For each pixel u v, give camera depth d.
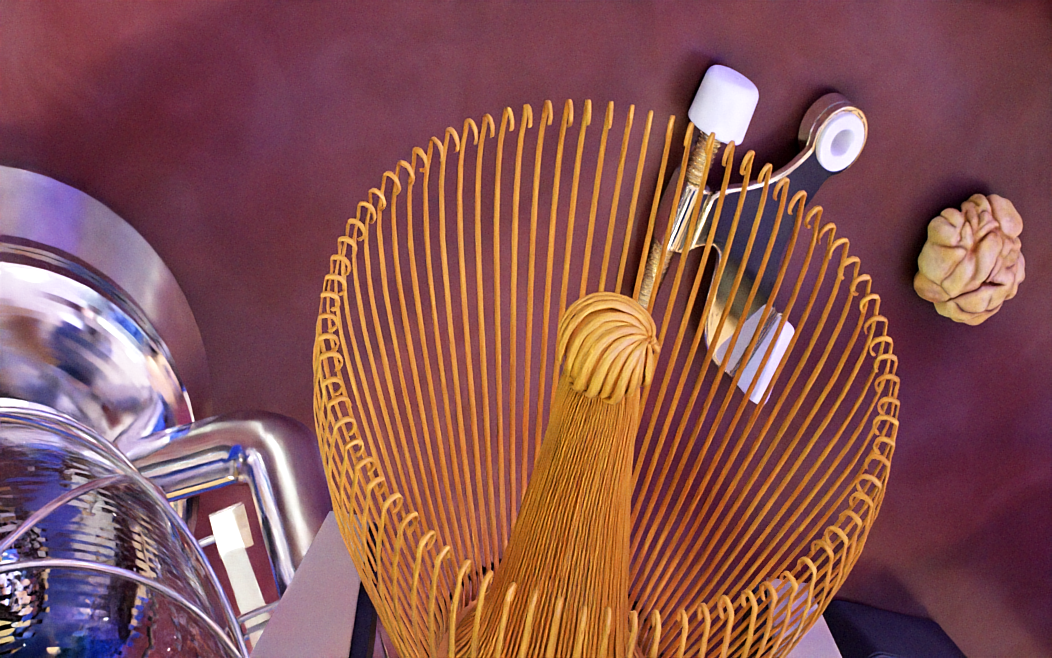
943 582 0.554
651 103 0.455
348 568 0.218
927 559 0.548
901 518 0.538
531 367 0.476
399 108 0.434
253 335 0.447
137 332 0.403
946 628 0.562
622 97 0.451
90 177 0.418
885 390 0.516
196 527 0.465
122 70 0.410
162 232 0.429
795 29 0.458
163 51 0.411
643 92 0.453
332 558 0.219
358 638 0.210
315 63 0.423
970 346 0.518
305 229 0.440
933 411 0.524
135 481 0.344
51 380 0.393
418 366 0.465
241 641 0.338
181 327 0.428
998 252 0.489
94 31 0.404
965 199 0.496
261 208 0.434
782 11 0.455
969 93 0.482
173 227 0.429
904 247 0.497
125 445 0.405
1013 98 0.487
